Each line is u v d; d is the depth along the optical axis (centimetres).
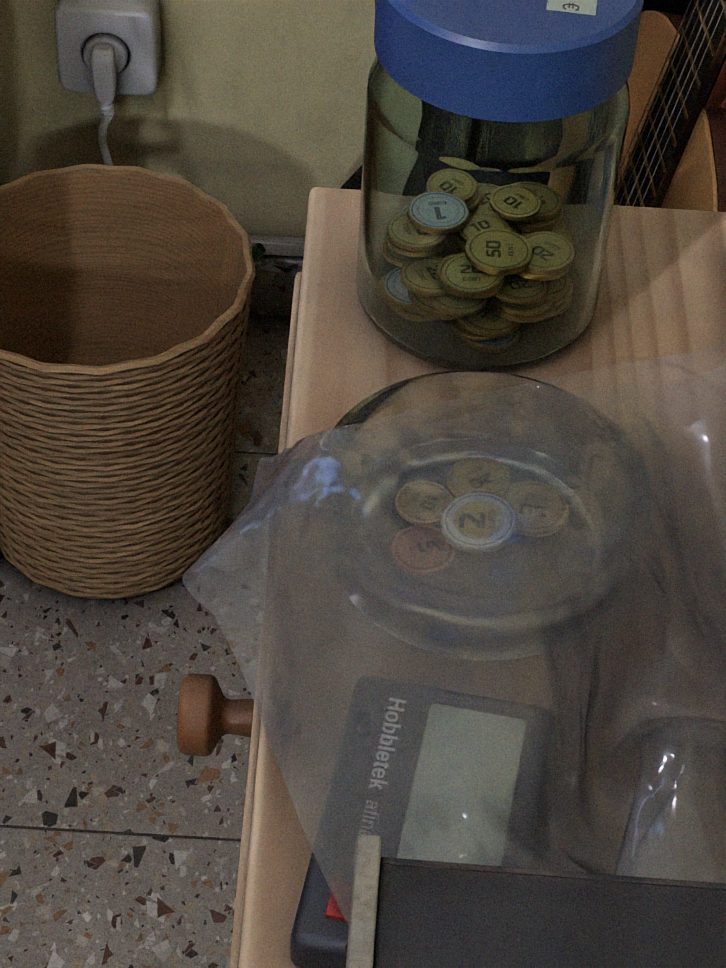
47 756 151.1
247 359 182.6
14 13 165.3
